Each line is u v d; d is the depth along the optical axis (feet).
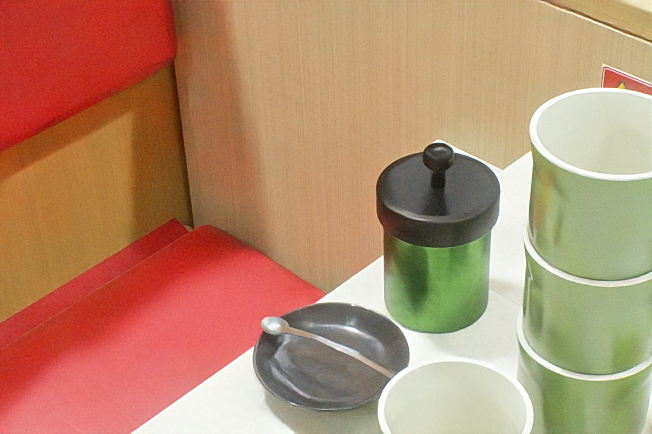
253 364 2.492
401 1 3.413
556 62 3.134
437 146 2.495
